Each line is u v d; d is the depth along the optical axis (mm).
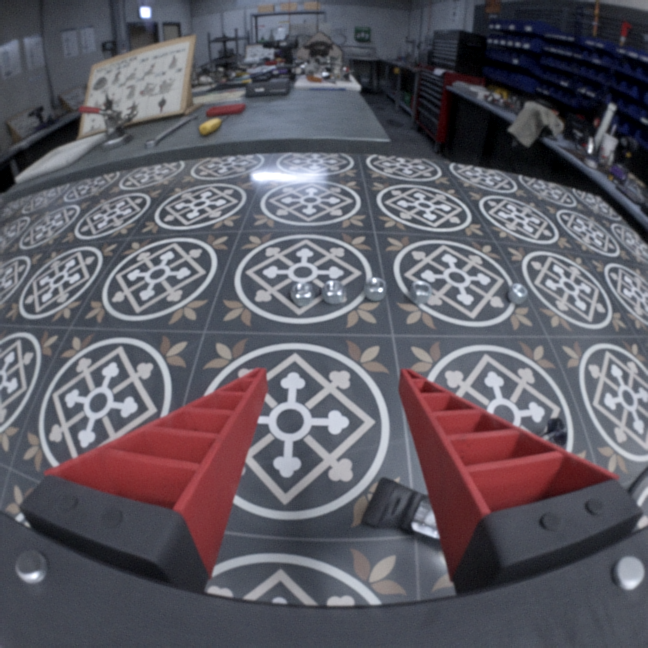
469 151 2612
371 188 482
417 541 171
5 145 1733
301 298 297
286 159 569
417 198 465
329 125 699
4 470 171
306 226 401
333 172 523
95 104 829
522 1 1618
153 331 283
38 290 327
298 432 224
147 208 452
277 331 286
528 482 63
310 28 3553
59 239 411
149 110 853
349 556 166
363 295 317
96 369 252
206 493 61
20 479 170
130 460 63
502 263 362
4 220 511
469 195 488
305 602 145
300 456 212
